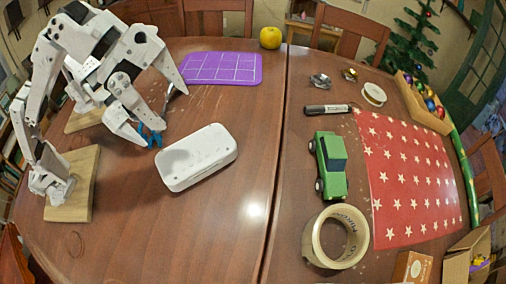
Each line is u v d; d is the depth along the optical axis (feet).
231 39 1.937
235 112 1.265
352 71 1.529
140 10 4.006
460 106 2.966
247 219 0.876
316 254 0.637
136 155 1.070
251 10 2.156
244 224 0.862
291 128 1.193
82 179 0.895
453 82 2.581
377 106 1.362
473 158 3.759
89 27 0.281
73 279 0.561
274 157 1.072
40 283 1.286
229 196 0.943
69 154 0.996
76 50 0.294
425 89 1.464
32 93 0.292
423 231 0.731
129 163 1.037
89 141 1.131
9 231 0.999
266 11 4.996
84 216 0.765
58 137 1.159
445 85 4.264
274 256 0.771
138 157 1.063
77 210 0.777
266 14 5.092
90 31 0.284
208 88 1.412
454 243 0.585
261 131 1.176
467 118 3.064
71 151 1.012
